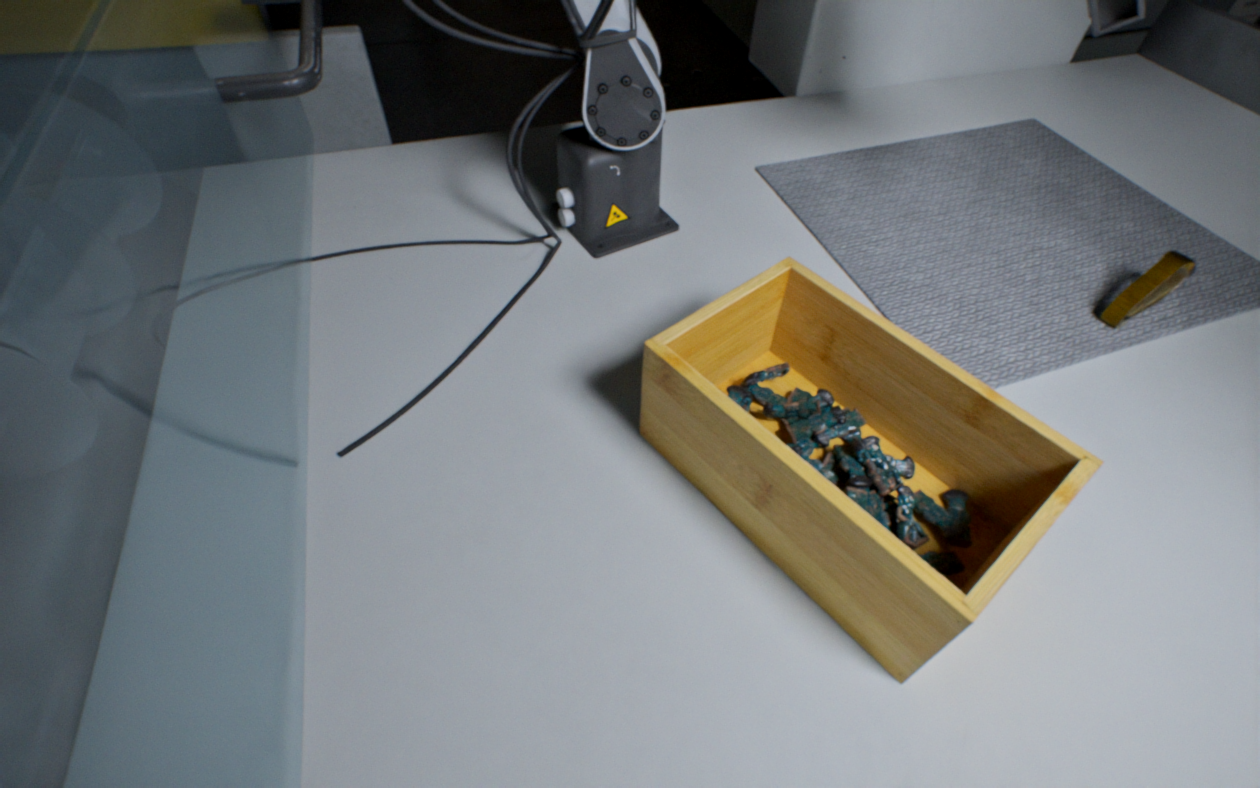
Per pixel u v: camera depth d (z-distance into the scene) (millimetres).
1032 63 857
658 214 592
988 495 389
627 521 398
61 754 332
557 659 344
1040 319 527
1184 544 402
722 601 367
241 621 350
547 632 353
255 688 329
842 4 715
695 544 390
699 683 338
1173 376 496
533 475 418
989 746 323
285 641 344
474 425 442
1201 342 522
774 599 369
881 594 314
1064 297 546
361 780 304
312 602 358
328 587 364
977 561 378
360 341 489
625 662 344
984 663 350
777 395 445
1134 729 331
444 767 309
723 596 369
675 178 650
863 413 438
